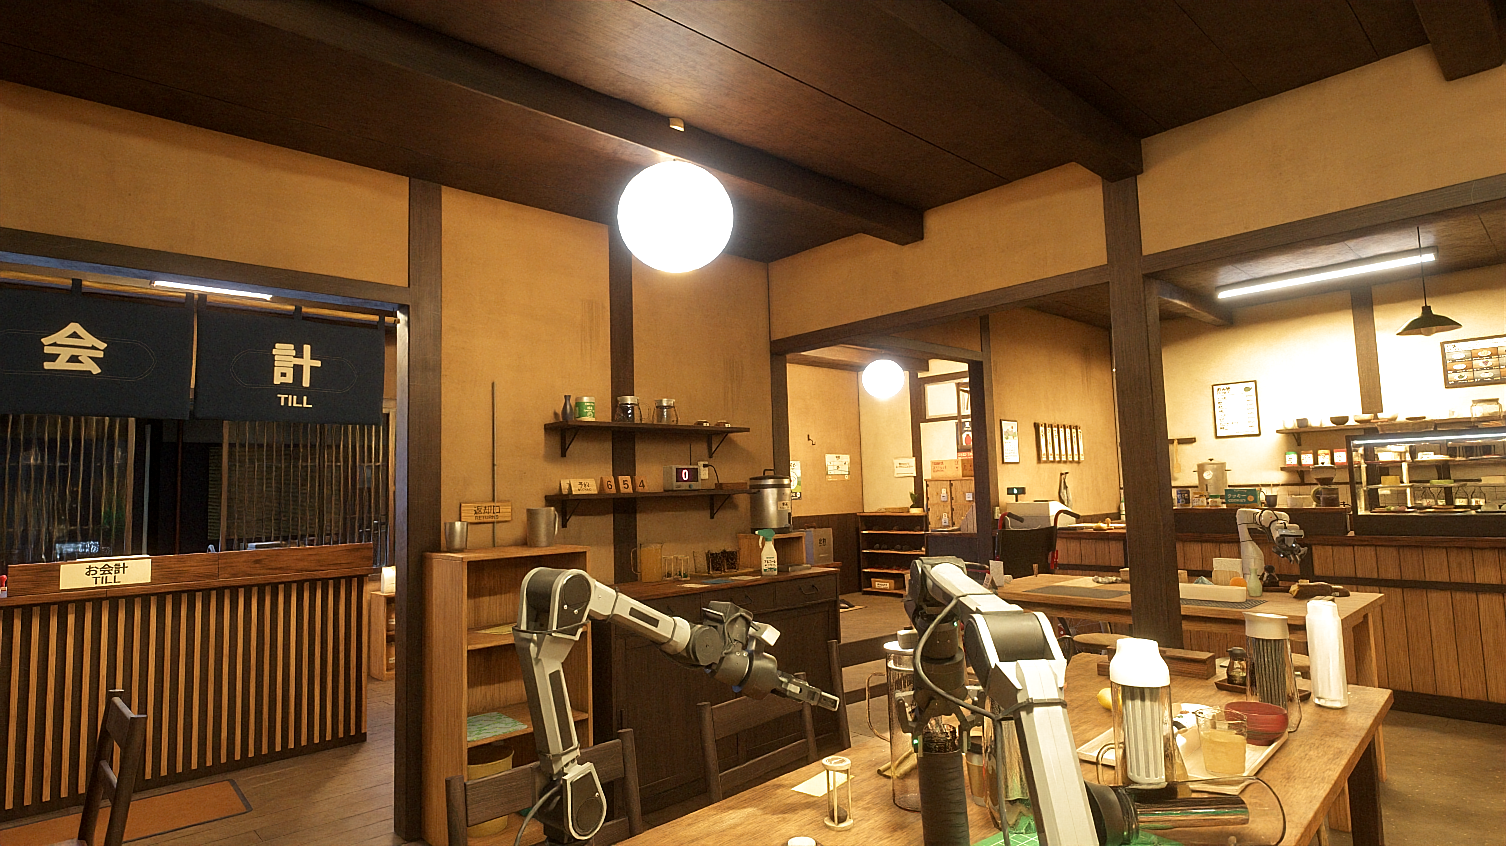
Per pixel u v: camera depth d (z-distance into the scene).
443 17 2.042
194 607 3.599
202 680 3.597
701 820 1.360
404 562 2.932
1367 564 4.137
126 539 4.742
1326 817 2.796
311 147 2.758
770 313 4.308
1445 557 3.913
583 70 2.317
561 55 2.235
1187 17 2.144
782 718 3.555
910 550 8.747
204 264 2.559
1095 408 7.016
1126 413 2.902
